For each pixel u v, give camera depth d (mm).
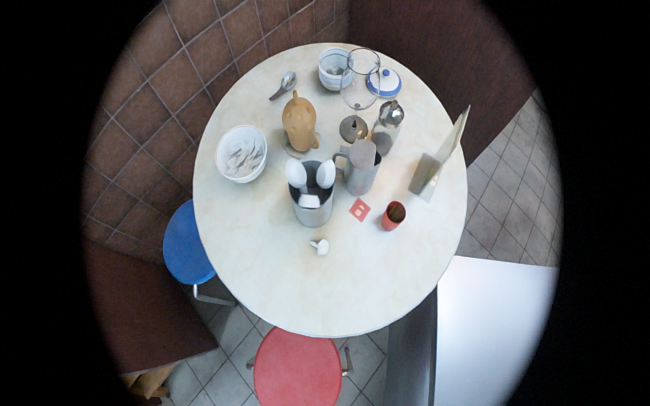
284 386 656
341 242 492
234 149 540
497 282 612
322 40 1133
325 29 1097
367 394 1018
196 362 1072
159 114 703
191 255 785
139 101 620
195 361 1073
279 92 599
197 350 911
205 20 638
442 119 585
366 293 459
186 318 1013
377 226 501
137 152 712
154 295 903
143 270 949
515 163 1370
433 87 1081
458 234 490
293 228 504
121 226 807
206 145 578
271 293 464
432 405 534
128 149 675
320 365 672
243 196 531
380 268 473
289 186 430
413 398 663
